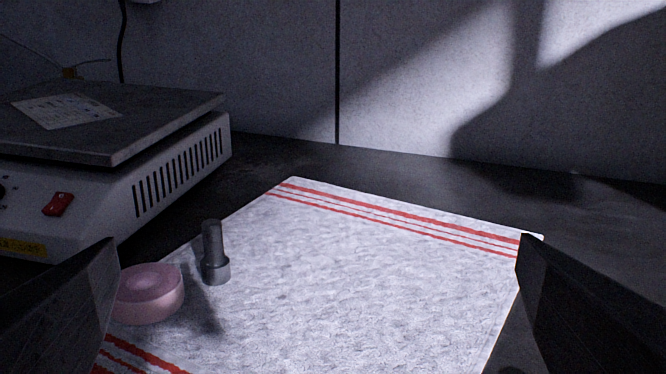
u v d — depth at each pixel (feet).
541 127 2.812
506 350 1.644
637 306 0.310
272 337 1.662
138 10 3.303
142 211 2.191
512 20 2.666
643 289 1.929
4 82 3.858
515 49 2.711
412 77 2.926
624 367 0.297
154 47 3.365
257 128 3.349
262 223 2.299
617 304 0.312
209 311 1.773
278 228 2.262
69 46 3.565
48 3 3.490
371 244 2.152
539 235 2.231
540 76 2.721
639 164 2.730
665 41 2.499
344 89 3.074
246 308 1.787
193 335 1.669
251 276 1.951
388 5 2.825
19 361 0.297
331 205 2.451
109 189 1.994
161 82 3.444
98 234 1.957
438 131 2.992
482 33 2.731
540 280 0.376
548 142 2.829
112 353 1.599
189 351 1.607
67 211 1.955
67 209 1.960
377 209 2.427
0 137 2.140
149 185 2.210
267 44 3.120
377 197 2.535
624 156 2.738
